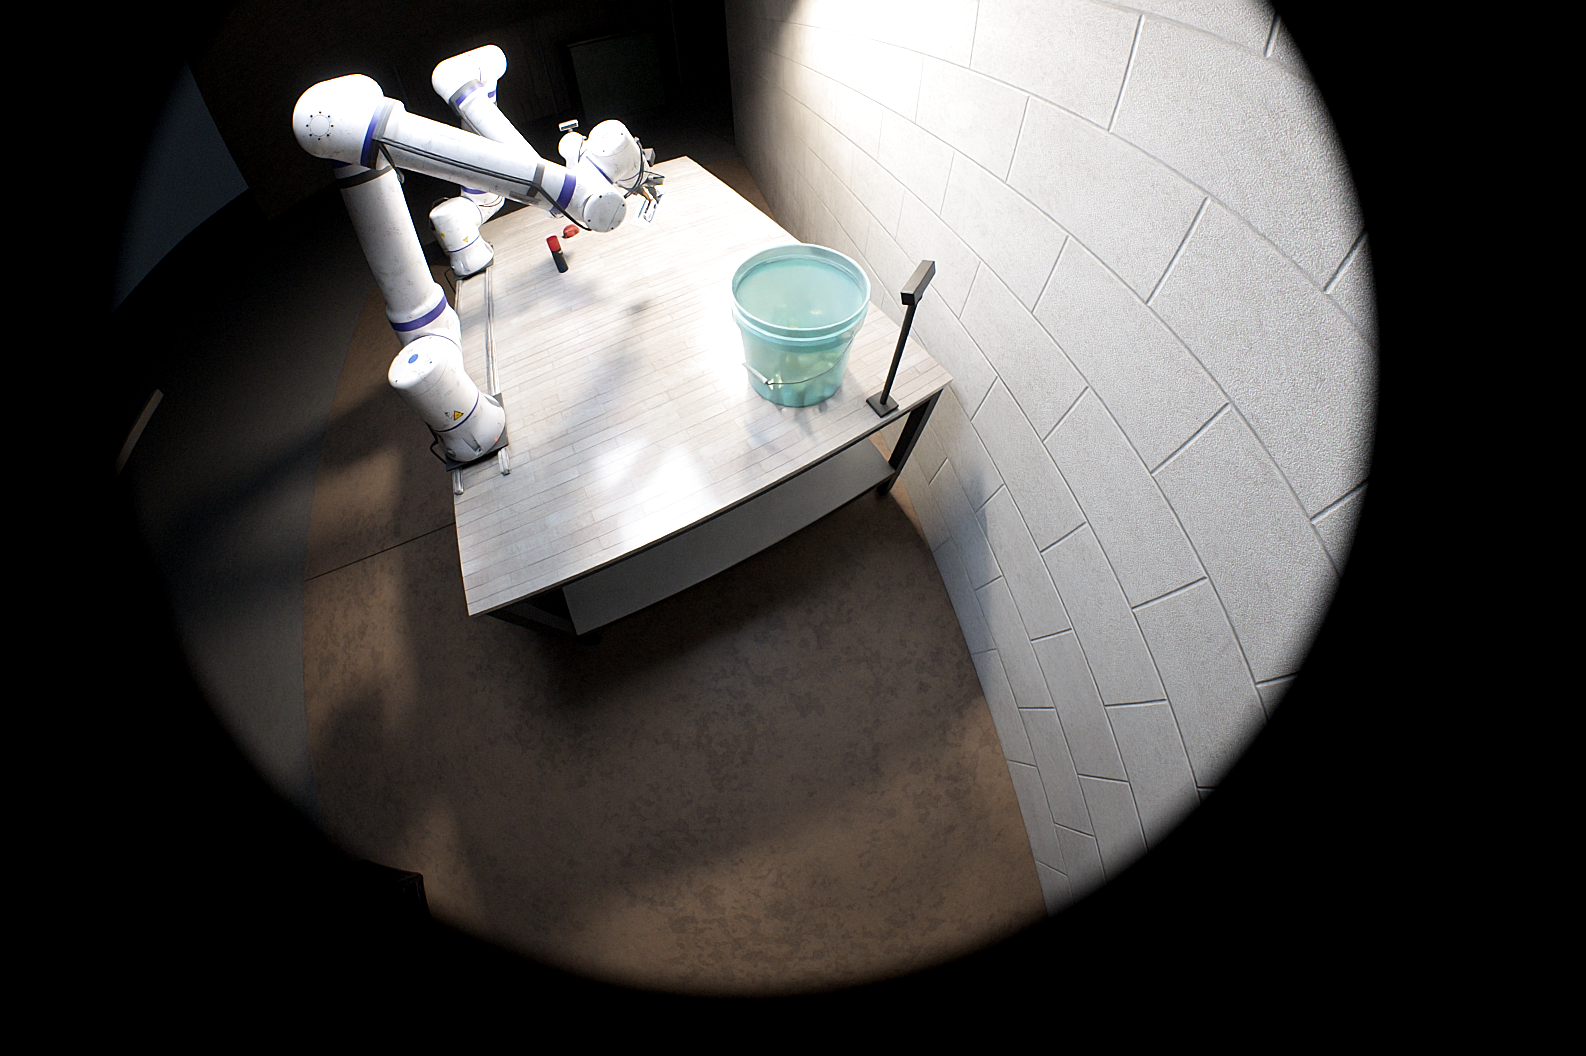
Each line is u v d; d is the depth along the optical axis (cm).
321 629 113.6
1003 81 65.3
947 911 51.6
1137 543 51.4
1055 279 67.6
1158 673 41.3
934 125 93.7
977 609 107.7
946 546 127.0
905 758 91.5
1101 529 60.6
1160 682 40.3
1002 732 88.2
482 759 91.2
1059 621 70.9
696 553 124.4
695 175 199.3
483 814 77.1
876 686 109.3
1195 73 28.1
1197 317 38.8
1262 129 22.1
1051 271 68.3
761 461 91.6
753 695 111.1
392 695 101.4
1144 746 38.8
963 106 80.2
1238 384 32.9
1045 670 73.6
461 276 150.8
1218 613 32.5
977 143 79.9
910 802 81.1
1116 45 38.2
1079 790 51.3
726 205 173.6
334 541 144.1
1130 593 51.7
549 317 130.9
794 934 53.5
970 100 77.1
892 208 128.7
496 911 51.7
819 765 93.6
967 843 67.3
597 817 82.1
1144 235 45.5
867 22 107.0
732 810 85.1
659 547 126.1
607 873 68.5
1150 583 47.4
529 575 75.1
